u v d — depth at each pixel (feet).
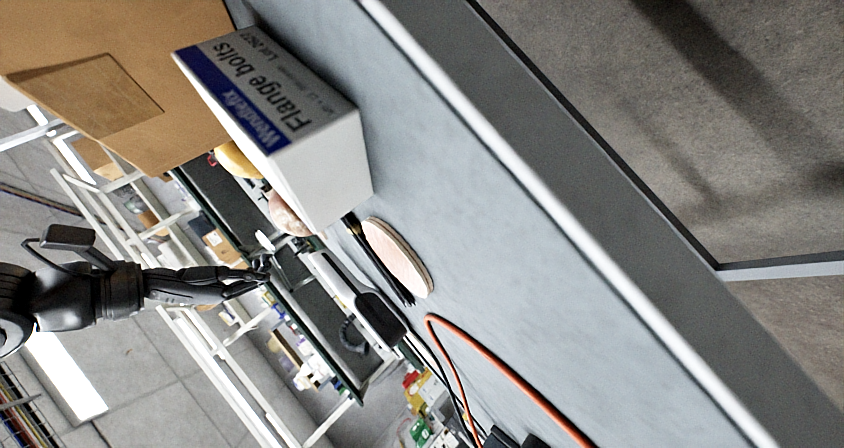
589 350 0.325
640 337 0.249
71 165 15.623
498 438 1.309
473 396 1.341
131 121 0.561
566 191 0.243
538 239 0.271
